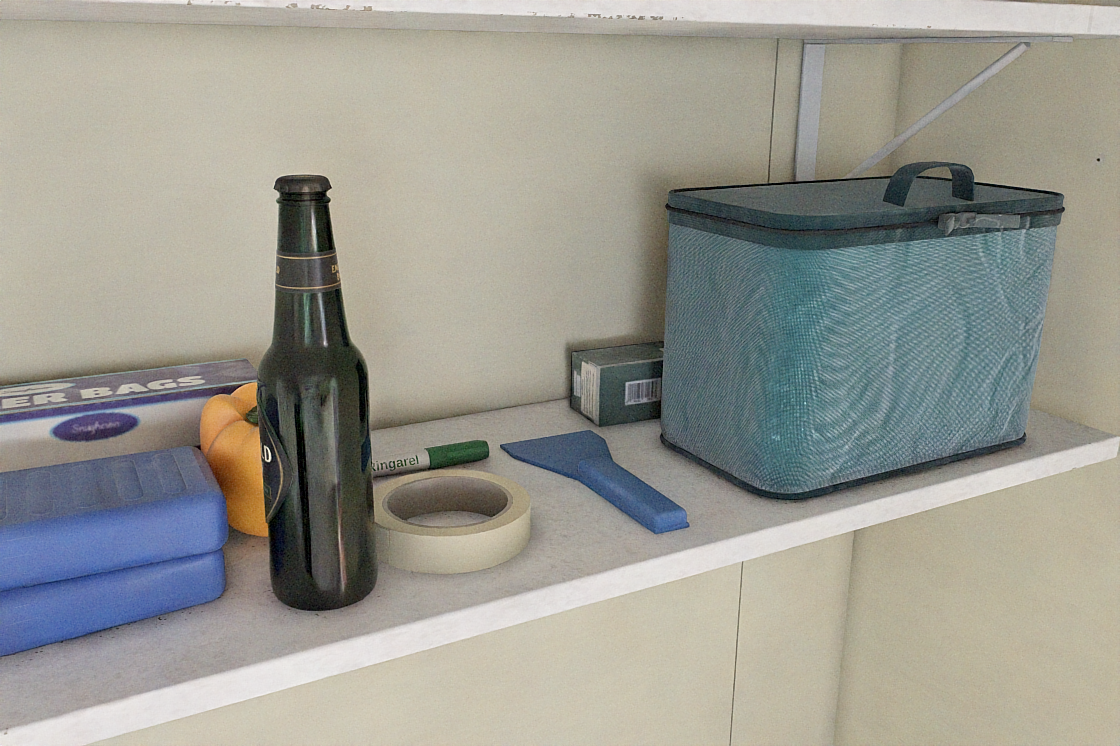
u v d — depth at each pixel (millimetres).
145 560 547
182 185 736
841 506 718
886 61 1033
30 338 713
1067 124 898
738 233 706
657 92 911
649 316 968
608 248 927
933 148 1023
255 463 625
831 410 715
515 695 1003
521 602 597
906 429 760
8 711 485
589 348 944
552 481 755
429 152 821
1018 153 942
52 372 725
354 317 825
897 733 1170
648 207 937
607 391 859
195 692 511
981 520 1031
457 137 830
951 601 1078
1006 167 955
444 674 955
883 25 622
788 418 705
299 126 766
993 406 803
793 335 689
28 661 524
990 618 1037
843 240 677
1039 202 765
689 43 914
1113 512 908
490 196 857
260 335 791
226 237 760
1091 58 871
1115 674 927
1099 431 871
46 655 530
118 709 494
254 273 777
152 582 556
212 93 731
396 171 812
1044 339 944
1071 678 966
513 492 674
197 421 691
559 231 897
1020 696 1018
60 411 650
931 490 755
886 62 1033
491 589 601
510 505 655
